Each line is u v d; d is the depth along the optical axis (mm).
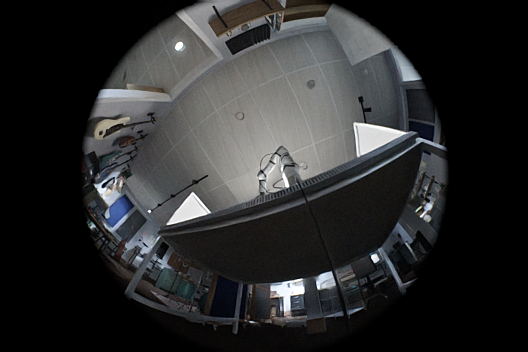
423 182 1004
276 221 464
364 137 718
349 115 1465
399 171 330
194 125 1633
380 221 509
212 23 394
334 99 1376
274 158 1045
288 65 1188
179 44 829
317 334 384
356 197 401
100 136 408
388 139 466
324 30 775
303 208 371
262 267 774
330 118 1530
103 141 566
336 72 1151
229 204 2420
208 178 2119
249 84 1352
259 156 1887
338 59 1027
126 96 501
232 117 1592
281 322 1147
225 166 1988
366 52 545
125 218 1977
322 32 806
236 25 434
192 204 1107
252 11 352
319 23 629
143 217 2657
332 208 428
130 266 1371
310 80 1221
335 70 1136
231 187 2200
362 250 729
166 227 585
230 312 840
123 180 1671
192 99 1420
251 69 1236
